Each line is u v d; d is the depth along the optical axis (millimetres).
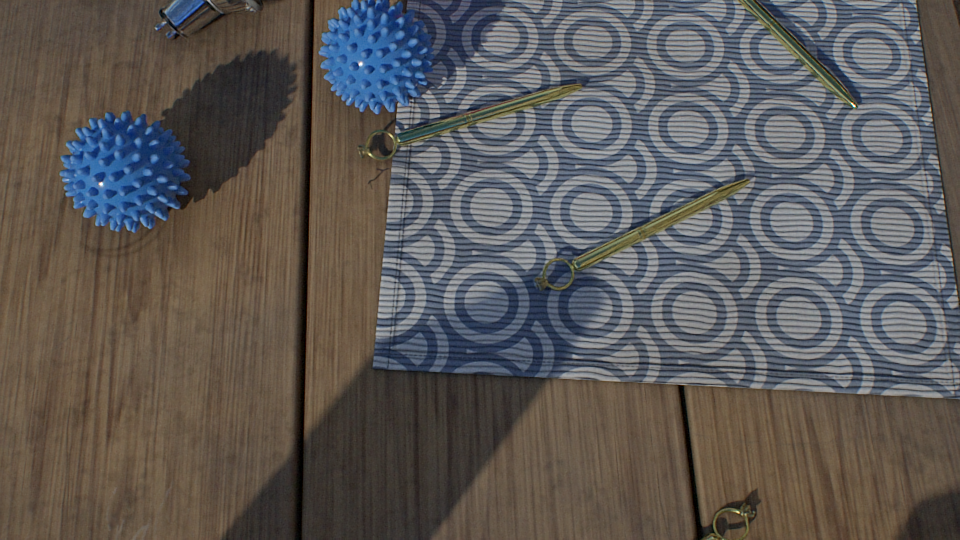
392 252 508
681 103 541
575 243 510
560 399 481
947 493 464
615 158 529
